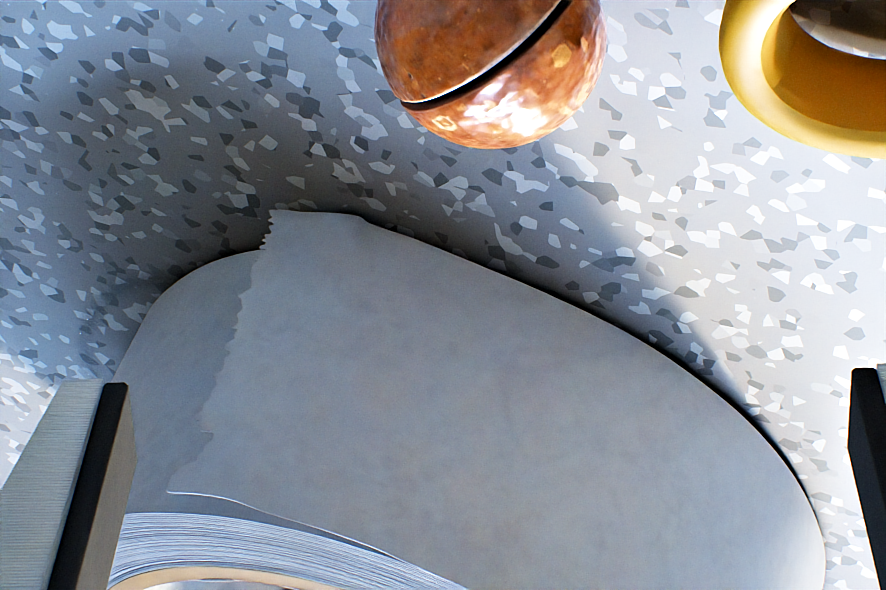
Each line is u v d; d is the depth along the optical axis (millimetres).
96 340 365
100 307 356
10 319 368
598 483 301
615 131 283
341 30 285
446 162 299
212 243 332
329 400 297
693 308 306
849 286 291
